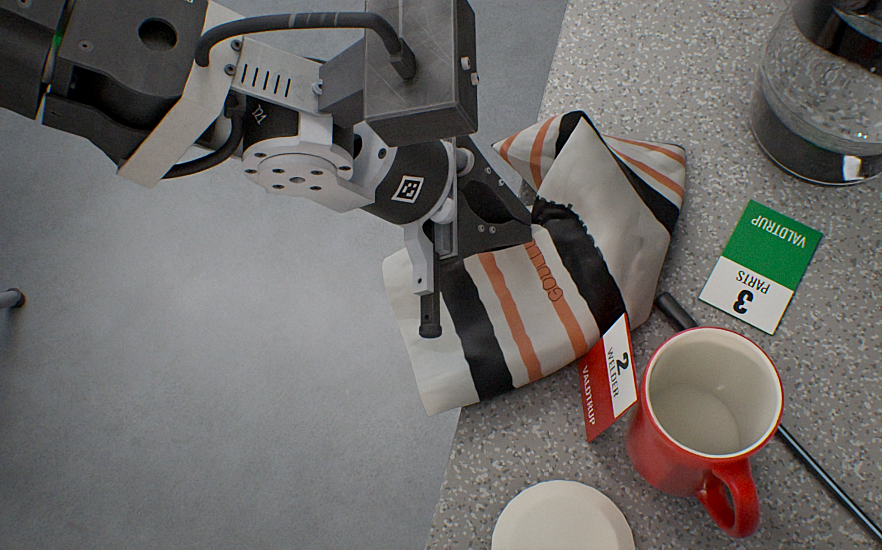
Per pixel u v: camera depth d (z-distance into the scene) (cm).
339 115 58.5
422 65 54.5
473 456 75.6
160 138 58.6
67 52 54.2
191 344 175.7
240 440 169.7
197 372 174.0
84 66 54.5
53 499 166.4
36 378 173.7
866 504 74.2
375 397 172.3
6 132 190.6
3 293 174.4
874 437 76.0
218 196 185.8
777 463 75.3
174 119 57.2
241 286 179.5
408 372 173.8
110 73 54.7
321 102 58.1
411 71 54.0
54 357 175.0
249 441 169.7
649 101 86.3
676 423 75.7
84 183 186.8
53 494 166.7
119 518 165.2
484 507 74.2
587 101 86.3
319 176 60.1
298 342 175.8
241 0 201.0
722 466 66.7
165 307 178.2
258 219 184.1
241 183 186.7
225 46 57.1
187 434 170.1
